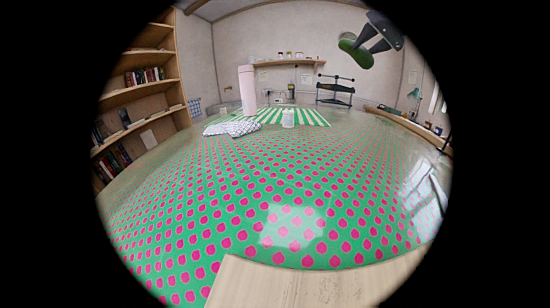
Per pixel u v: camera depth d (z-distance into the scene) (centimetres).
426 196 5.9
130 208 7.3
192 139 28.1
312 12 55.1
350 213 8.4
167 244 5.7
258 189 12.3
